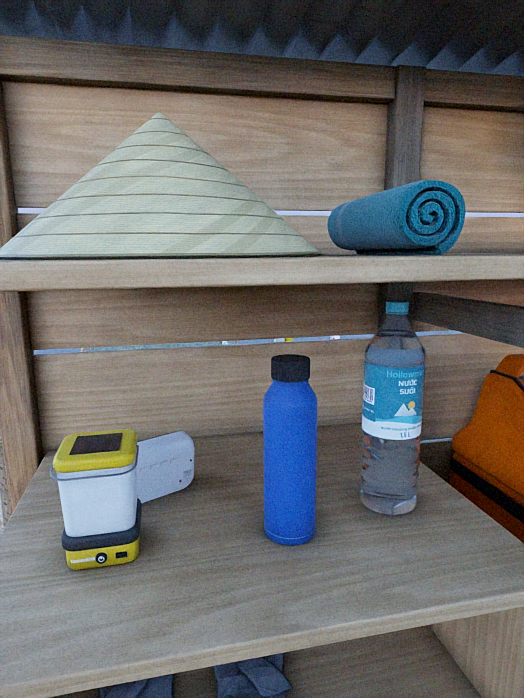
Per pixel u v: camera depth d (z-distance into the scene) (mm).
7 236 847
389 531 681
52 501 772
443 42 915
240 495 786
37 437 944
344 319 1061
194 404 1025
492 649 701
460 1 817
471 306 849
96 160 889
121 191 505
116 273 373
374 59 978
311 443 629
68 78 829
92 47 826
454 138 1031
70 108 863
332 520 710
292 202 984
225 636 497
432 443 1177
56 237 475
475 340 1144
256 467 888
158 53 850
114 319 954
